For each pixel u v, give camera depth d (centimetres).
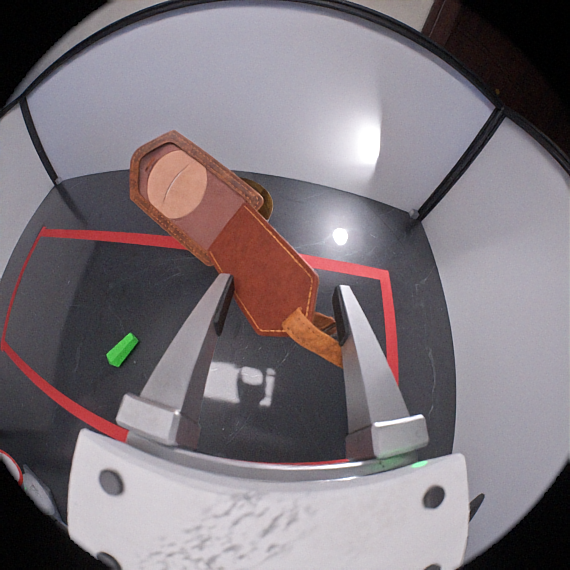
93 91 20.9
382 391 6.0
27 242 31.9
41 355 22.7
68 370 24.7
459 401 35.8
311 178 60.1
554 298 14.6
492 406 24.7
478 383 31.8
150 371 30.7
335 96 34.8
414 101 30.2
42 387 19.3
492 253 34.1
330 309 42.9
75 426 19.5
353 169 54.8
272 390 33.8
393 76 25.9
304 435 30.8
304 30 19.0
